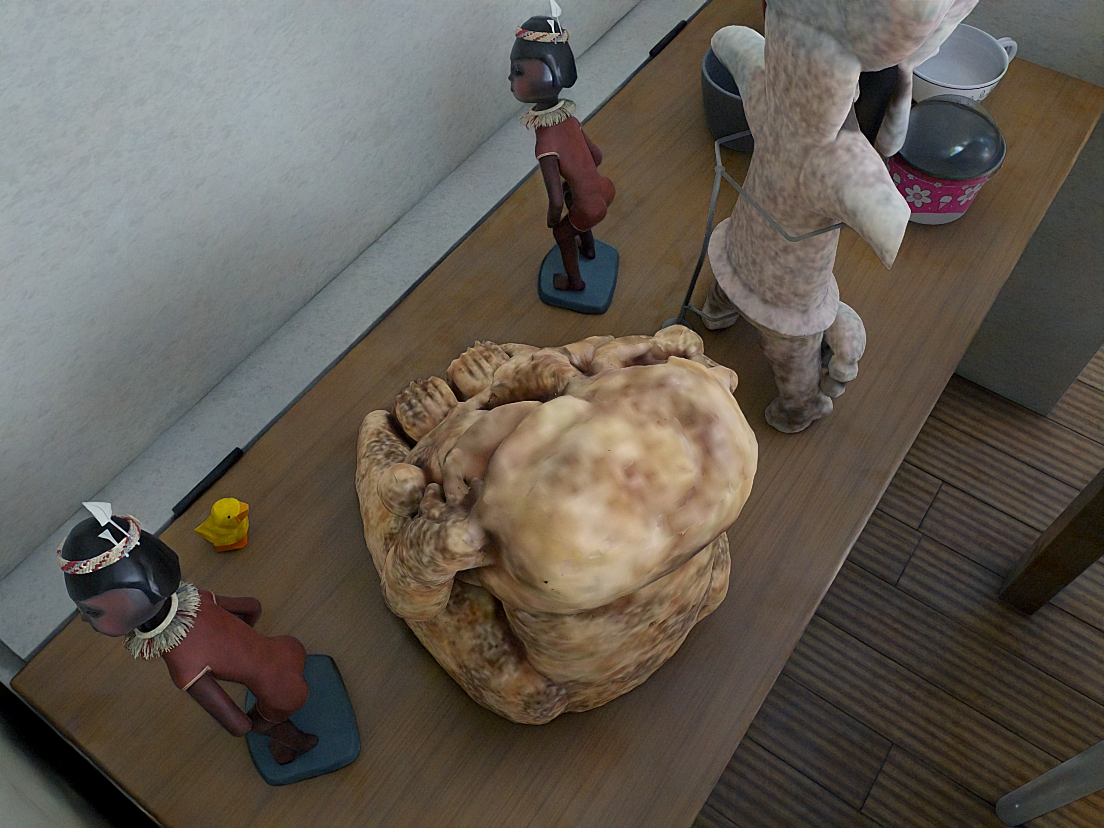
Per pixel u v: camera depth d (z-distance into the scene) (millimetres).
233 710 430
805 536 603
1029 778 956
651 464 349
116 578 396
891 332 695
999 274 726
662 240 750
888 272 728
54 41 448
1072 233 1000
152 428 640
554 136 622
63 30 450
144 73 498
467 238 754
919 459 1169
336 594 584
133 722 541
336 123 645
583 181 634
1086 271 1022
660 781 520
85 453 599
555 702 482
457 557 364
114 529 401
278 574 592
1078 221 987
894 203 458
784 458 635
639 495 342
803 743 978
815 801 946
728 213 766
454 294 720
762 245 551
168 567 415
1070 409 1208
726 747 530
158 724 540
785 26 460
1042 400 1186
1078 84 854
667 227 758
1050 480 1150
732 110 754
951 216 750
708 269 732
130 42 483
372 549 525
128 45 482
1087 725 985
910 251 741
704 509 358
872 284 722
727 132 780
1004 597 1056
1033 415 1204
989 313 1139
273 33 559
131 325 578
